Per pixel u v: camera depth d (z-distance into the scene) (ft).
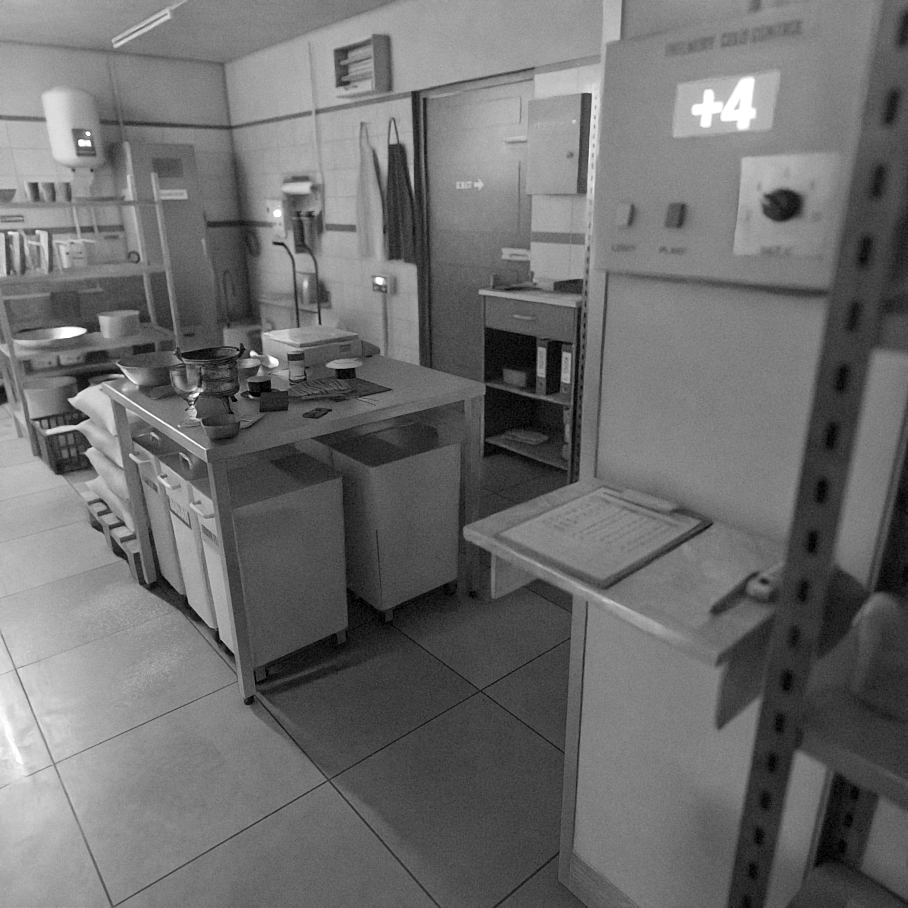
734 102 2.732
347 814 5.840
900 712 2.295
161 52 19.361
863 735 2.202
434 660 7.749
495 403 13.467
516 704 7.062
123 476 9.476
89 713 7.037
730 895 2.616
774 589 2.799
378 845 5.558
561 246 12.790
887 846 3.207
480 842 5.569
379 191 16.402
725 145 2.800
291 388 7.761
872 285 1.778
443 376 8.352
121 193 19.819
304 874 5.330
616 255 3.314
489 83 13.415
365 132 16.467
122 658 7.871
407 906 5.078
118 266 15.015
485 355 12.974
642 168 3.104
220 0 14.342
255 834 5.671
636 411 3.717
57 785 6.178
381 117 15.885
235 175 22.045
